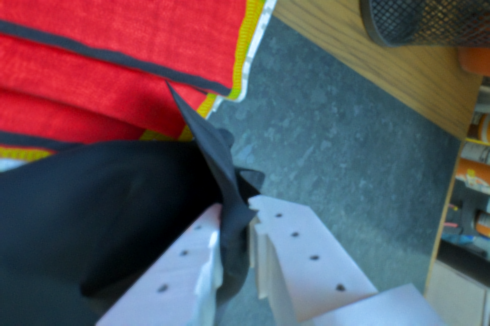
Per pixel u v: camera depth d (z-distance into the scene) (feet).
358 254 0.959
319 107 0.758
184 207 0.497
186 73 0.417
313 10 0.712
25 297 0.423
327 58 0.754
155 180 0.426
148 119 0.416
